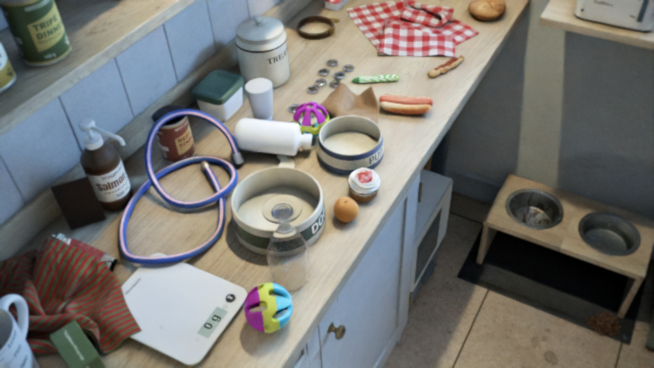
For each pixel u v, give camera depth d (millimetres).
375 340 1698
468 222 2436
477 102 2238
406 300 1849
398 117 1480
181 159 1379
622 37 1531
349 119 1409
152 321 1064
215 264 1174
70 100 1227
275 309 1009
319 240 1208
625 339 2029
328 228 1230
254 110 1428
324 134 1398
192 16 1468
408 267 1732
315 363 1264
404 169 1347
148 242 1220
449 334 2074
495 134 2288
